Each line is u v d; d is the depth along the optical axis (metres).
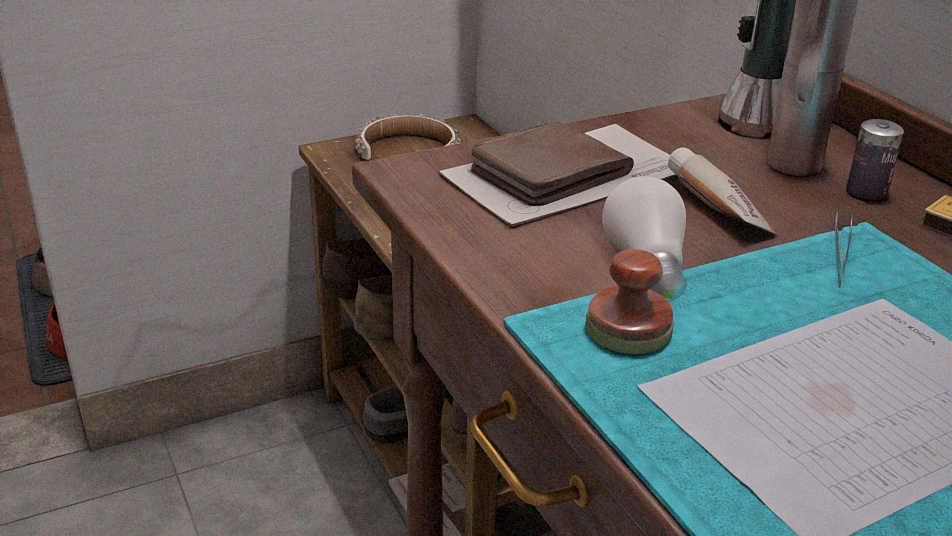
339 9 1.551
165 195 1.574
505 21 1.578
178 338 1.709
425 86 1.682
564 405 0.608
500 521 1.494
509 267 0.736
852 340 0.658
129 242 1.585
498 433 0.776
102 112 1.468
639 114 0.975
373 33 1.595
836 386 0.617
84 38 1.406
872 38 0.935
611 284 0.720
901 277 0.727
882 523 0.523
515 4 1.537
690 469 0.555
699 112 0.982
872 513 0.528
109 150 1.500
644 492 0.546
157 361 1.713
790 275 0.726
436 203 0.816
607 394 0.608
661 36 1.226
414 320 0.896
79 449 1.731
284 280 1.746
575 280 0.723
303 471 1.702
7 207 2.449
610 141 0.916
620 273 0.627
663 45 1.226
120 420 1.727
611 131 0.932
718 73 1.145
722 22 1.119
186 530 1.585
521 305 0.695
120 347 1.669
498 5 1.588
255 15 1.498
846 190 0.849
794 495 0.538
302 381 1.859
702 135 0.937
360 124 1.664
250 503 1.637
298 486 1.672
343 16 1.559
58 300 1.580
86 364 1.656
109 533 1.576
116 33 1.422
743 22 0.901
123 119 1.486
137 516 1.608
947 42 0.862
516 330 0.663
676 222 0.709
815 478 0.549
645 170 0.868
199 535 1.577
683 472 0.553
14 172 2.606
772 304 0.694
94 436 1.720
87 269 1.576
